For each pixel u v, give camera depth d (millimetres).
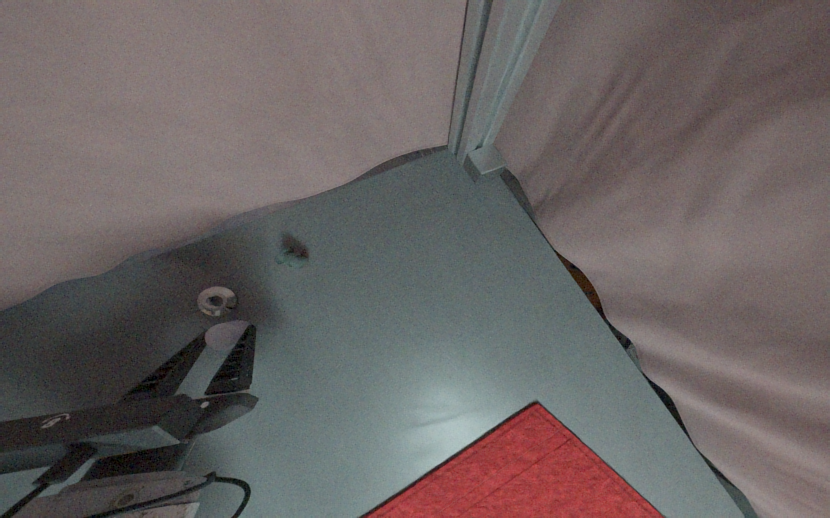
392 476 294
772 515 272
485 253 311
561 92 186
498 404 300
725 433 250
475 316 306
